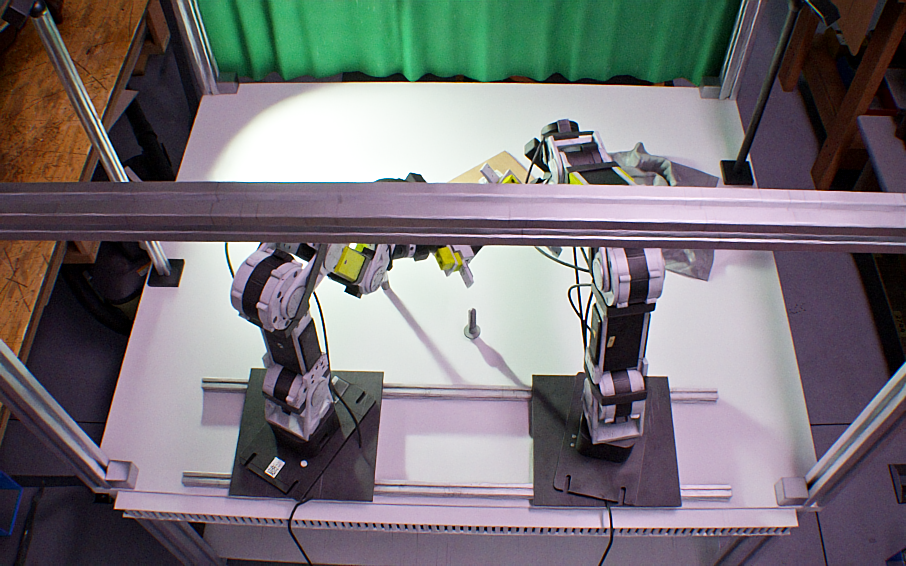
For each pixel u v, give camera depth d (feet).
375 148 5.648
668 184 5.369
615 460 4.167
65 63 3.635
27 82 6.632
